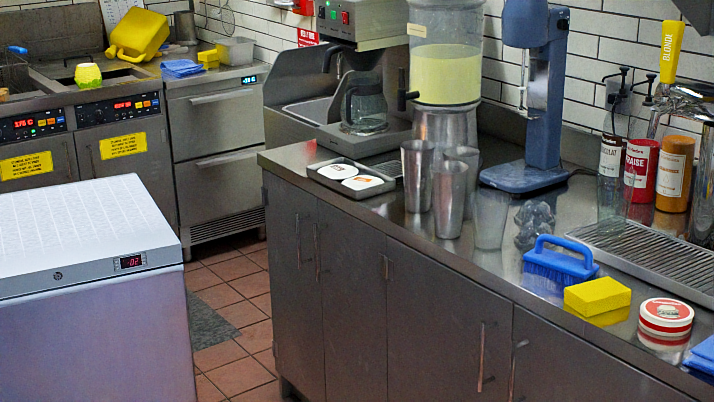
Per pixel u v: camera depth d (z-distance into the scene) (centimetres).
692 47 210.7
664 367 152.1
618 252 191.8
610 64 232.3
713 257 183.5
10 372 207.7
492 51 268.6
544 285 179.4
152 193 373.7
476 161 206.6
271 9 376.2
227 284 380.3
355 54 252.5
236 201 399.7
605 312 168.3
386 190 230.4
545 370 178.3
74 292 207.6
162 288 216.8
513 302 182.4
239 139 390.9
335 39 258.5
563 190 229.2
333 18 248.9
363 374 242.8
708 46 207.1
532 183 226.4
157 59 402.1
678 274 181.2
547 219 211.4
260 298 366.7
